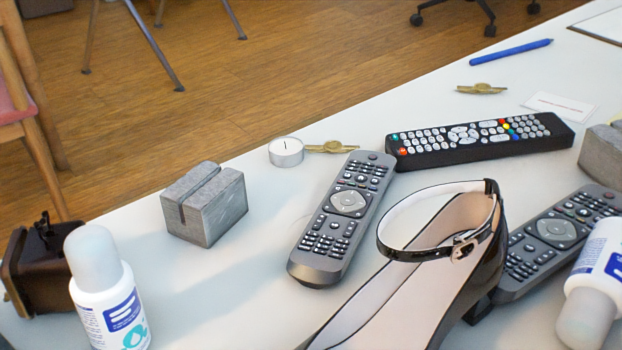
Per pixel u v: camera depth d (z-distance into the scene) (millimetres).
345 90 2327
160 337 462
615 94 722
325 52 2612
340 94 2304
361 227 524
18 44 1714
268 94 2332
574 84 747
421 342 416
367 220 534
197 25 2930
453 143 615
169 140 2099
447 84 764
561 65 789
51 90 2448
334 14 2956
